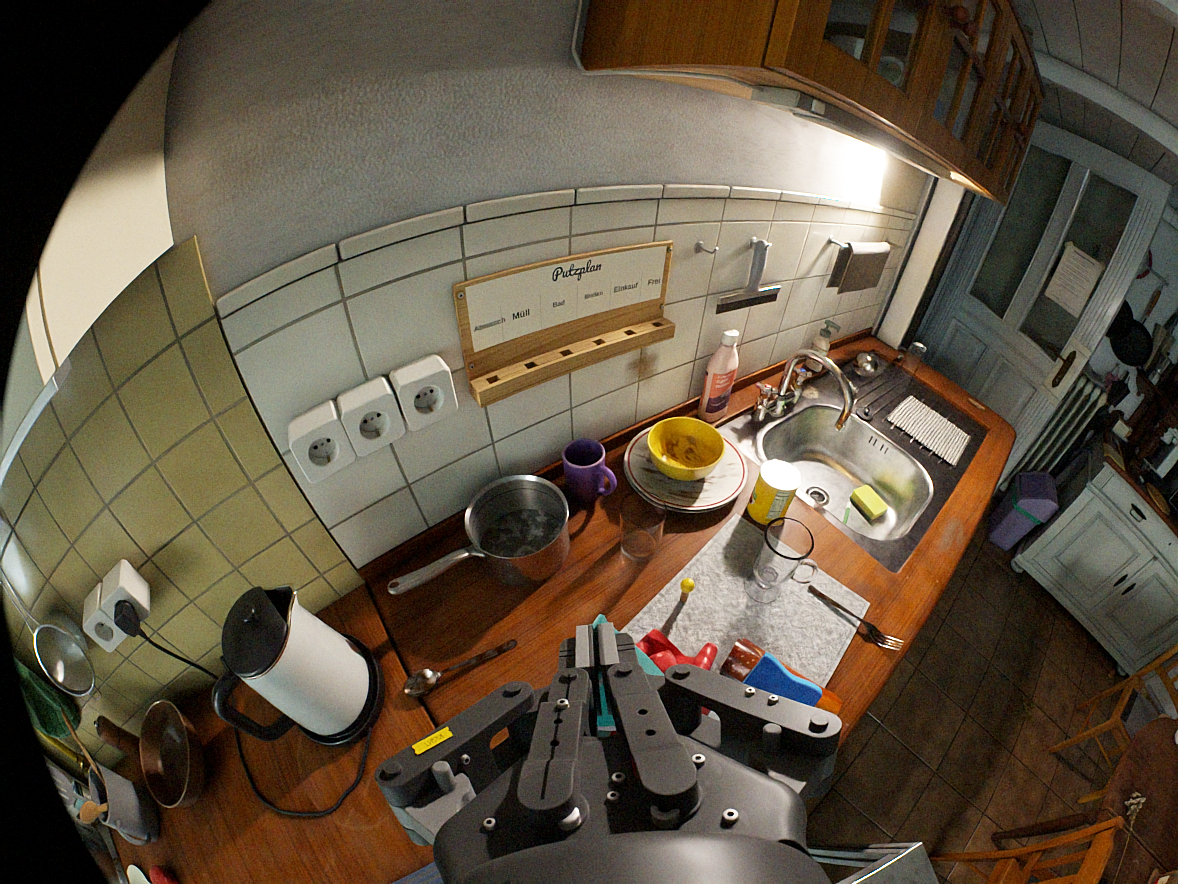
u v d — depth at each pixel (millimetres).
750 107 517
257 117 123
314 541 473
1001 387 1814
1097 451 1680
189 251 150
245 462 331
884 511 1112
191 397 232
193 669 334
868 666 650
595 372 714
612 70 304
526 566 611
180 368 205
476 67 255
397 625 560
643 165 497
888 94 294
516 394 620
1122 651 1626
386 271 356
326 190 245
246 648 283
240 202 174
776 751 103
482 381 535
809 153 678
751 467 913
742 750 114
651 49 262
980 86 379
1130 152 714
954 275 1878
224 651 271
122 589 173
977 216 1638
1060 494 1975
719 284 781
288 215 229
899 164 898
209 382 246
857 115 355
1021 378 1697
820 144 675
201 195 128
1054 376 1511
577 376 690
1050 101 806
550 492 693
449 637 570
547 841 67
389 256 347
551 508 727
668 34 242
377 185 285
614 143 442
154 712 234
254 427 323
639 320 692
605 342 641
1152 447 1323
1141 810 548
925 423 1200
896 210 1041
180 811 190
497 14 212
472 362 516
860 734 1425
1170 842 433
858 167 804
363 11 113
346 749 416
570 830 70
